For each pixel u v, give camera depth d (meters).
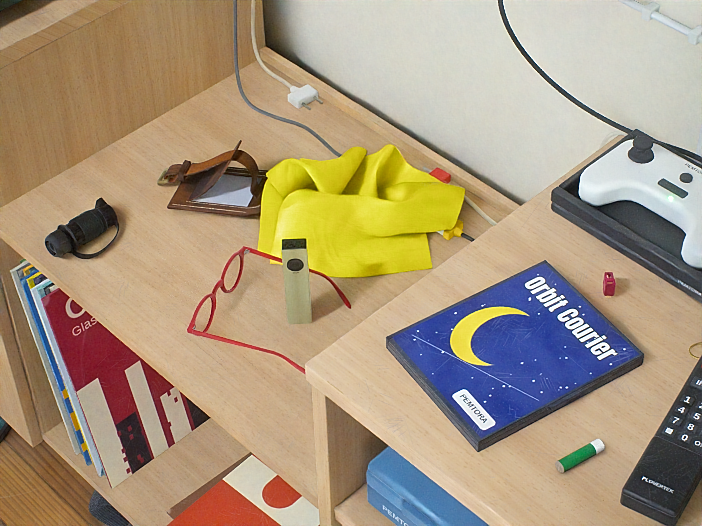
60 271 1.583
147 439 1.878
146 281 1.570
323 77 1.883
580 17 1.472
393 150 1.665
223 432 1.929
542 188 1.663
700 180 1.312
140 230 1.628
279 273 1.575
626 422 1.164
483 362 1.194
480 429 1.144
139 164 1.710
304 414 1.433
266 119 1.766
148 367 1.836
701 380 1.163
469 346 1.207
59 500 1.999
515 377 1.182
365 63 1.797
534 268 1.272
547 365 1.190
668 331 1.234
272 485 1.851
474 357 1.198
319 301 1.544
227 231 1.624
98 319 1.548
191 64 1.769
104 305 1.545
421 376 1.185
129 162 1.713
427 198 1.584
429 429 1.163
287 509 1.824
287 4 1.858
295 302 1.496
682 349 1.219
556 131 1.593
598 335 1.213
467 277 1.285
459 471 1.132
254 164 1.625
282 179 1.619
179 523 1.812
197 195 1.645
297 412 1.435
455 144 1.744
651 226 1.311
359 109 1.755
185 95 1.790
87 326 1.744
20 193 1.672
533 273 1.267
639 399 1.181
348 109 1.763
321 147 1.726
